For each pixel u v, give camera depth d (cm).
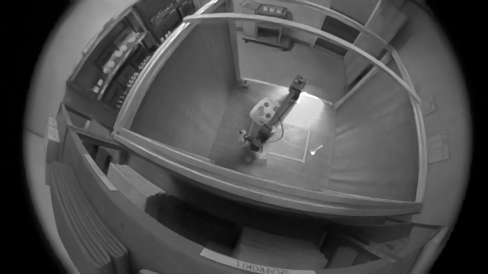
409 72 78.0
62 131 20.1
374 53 126.3
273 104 132.6
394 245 30.0
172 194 54.7
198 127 88.1
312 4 42.9
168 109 53.2
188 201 53.9
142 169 57.8
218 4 45.8
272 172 117.1
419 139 25.8
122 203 15.9
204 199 54.2
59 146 17.6
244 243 36.2
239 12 220.3
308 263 29.3
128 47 91.7
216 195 54.7
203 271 12.2
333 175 107.5
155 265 11.9
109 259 6.5
